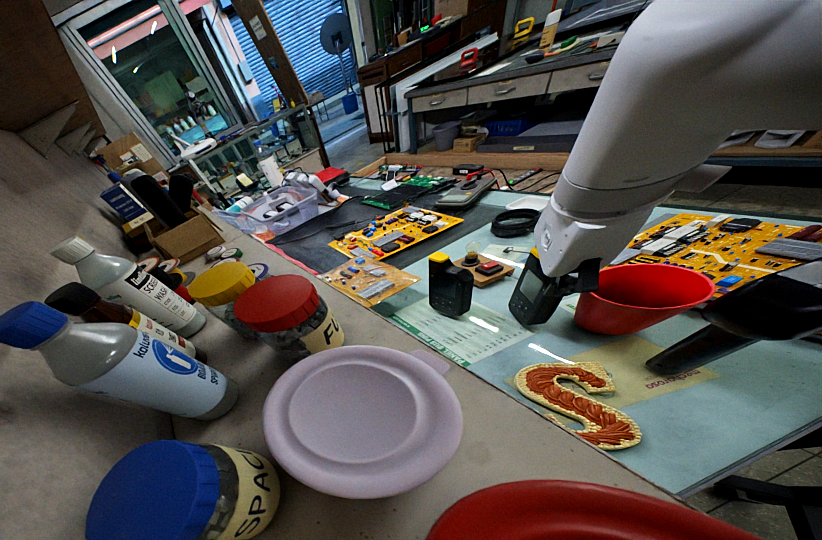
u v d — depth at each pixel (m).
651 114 0.150
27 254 0.293
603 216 0.225
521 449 0.154
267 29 2.405
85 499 0.150
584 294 0.368
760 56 0.118
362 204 0.967
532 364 0.416
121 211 0.745
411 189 0.895
